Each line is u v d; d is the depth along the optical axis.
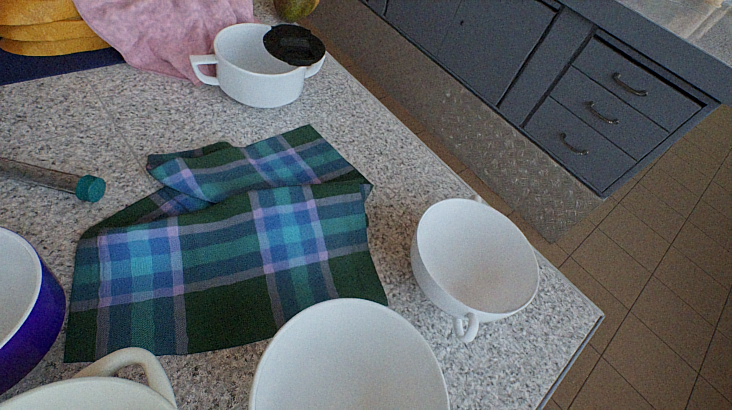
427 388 0.249
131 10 0.407
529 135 1.547
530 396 0.311
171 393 0.204
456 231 0.377
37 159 0.332
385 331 0.269
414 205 0.411
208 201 0.344
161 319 0.275
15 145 0.335
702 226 2.039
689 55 1.068
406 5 1.754
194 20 0.443
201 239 0.311
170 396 0.203
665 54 1.106
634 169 1.306
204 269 0.301
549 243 1.667
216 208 0.326
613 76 1.245
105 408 0.204
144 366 0.206
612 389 1.304
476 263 0.370
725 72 1.027
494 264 0.365
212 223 0.319
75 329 0.258
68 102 0.380
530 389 0.315
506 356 0.328
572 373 1.303
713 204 2.203
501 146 1.665
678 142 2.580
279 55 0.409
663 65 1.120
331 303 0.250
